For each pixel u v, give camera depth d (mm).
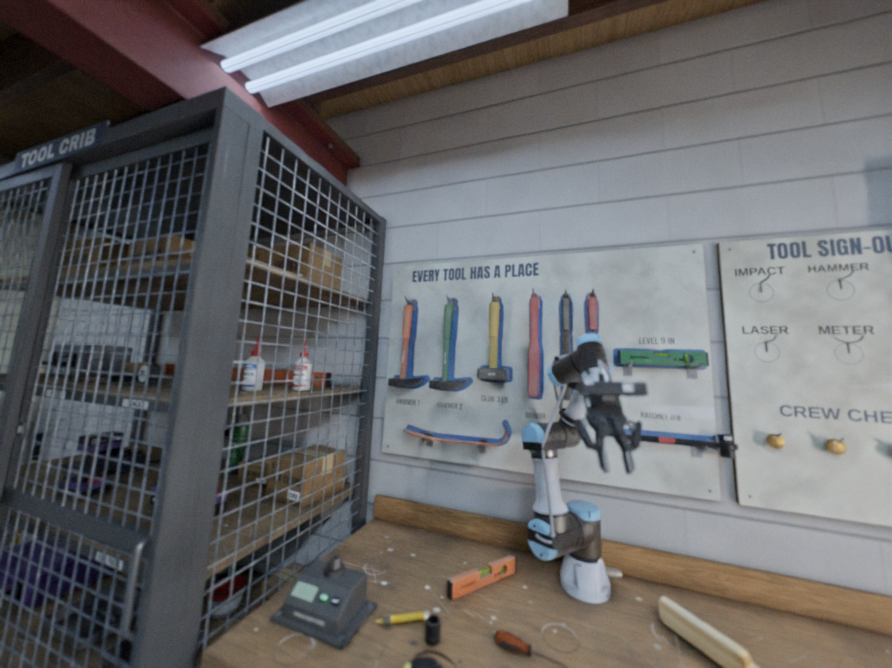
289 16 841
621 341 1030
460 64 1311
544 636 716
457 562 972
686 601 844
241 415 1499
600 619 771
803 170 952
